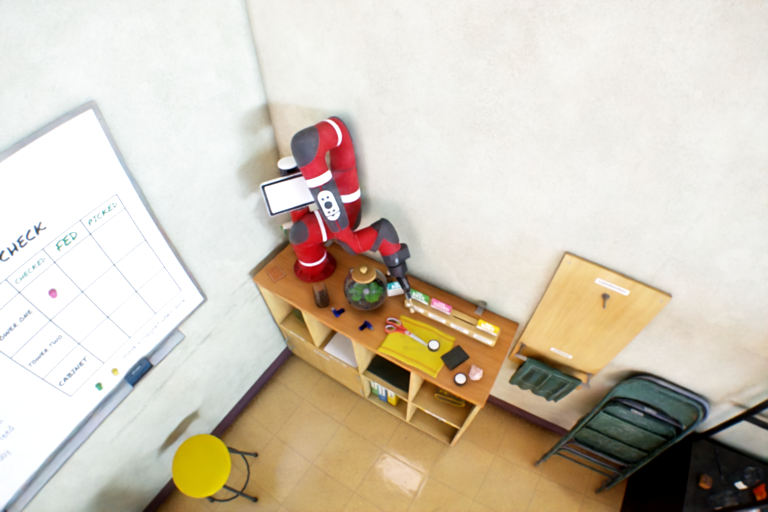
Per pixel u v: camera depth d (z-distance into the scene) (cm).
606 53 62.8
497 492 165.5
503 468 174.8
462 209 118.8
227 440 190.2
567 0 59.9
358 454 185.6
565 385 134.7
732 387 92.9
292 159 124.2
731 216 65.7
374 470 178.7
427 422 188.1
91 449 110.9
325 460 183.2
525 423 192.5
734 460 102.2
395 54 92.6
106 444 117.8
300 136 103.1
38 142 67.6
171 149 107.7
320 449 187.9
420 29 83.4
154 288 120.4
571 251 103.8
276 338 213.0
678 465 114.5
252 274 171.9
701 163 64.0
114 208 95.6
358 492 170.0
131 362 119.8
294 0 95.5
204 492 131.9
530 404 181.1
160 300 124.8
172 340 132.7
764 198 57.6
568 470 169.1
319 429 196.6
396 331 140.3
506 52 75.9
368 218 151.2
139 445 135.7
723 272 74.9
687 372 102.9
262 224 164.8
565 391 137.8
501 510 158.2
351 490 170.9
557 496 159.5
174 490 165.6
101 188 89.3
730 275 73.9
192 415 165.0
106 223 94.7
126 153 93.6
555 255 108.5
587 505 153.2
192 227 128.8
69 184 79.7
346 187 128.9
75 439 99.1
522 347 145.1
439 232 132.7
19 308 75.1
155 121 98.1
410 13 81.5
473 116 93.3
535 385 148.4
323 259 160.1
